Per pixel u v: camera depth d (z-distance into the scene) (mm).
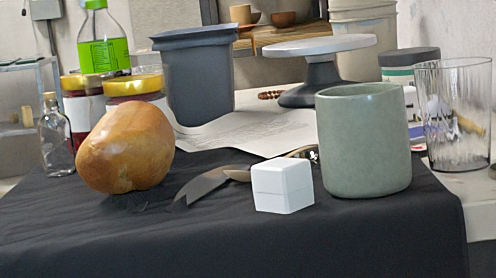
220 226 764
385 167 789
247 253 754
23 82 4909
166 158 903
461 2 1304
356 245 753
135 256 755
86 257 755
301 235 753
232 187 913
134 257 755
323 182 827
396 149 792
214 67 1277
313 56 1414
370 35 1419
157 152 886
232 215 805
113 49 1115
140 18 4842
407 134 806
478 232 759
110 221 836
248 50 2700
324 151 810
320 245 753
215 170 968
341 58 1595
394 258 755
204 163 1045
